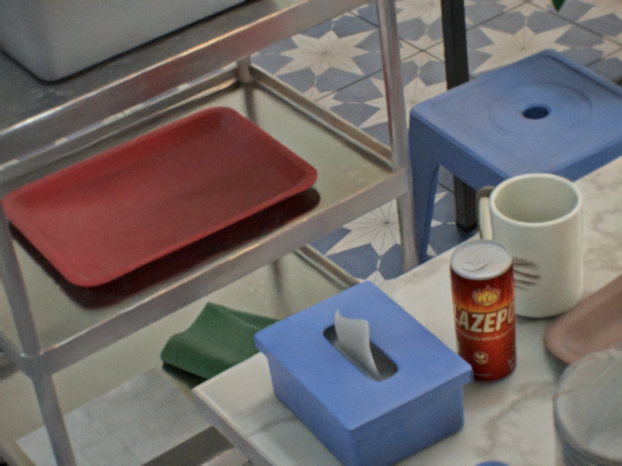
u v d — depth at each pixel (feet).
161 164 7.260
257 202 6.910
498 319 4.287
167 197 7.027
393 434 4.126
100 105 5.757
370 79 10.656
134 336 7.859
